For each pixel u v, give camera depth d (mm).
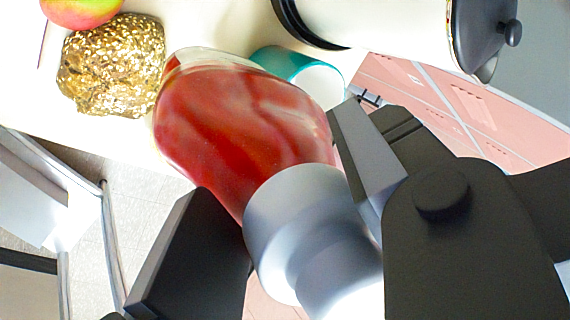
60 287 979
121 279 846
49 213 922
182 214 63
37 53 222
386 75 691
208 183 90
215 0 301
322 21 301
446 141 1251
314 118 115
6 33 194
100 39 234
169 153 109
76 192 1047
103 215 1063
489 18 190
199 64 126
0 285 919
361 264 51
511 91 310
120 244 1439
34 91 245
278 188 66
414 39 226
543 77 280
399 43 246
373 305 54
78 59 233
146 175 1343
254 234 64
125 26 245
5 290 921
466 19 182
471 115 509
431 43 215
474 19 184
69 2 173
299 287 56
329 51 381
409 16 212
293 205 60
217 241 69
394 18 225
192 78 111
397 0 212
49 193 906
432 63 245
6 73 218
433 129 1308
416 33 219
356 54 433
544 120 290
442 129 894
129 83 268
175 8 285
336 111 60
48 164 935
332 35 316
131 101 283
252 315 1821
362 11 247
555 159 365
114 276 832
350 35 290
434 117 787
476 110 466
